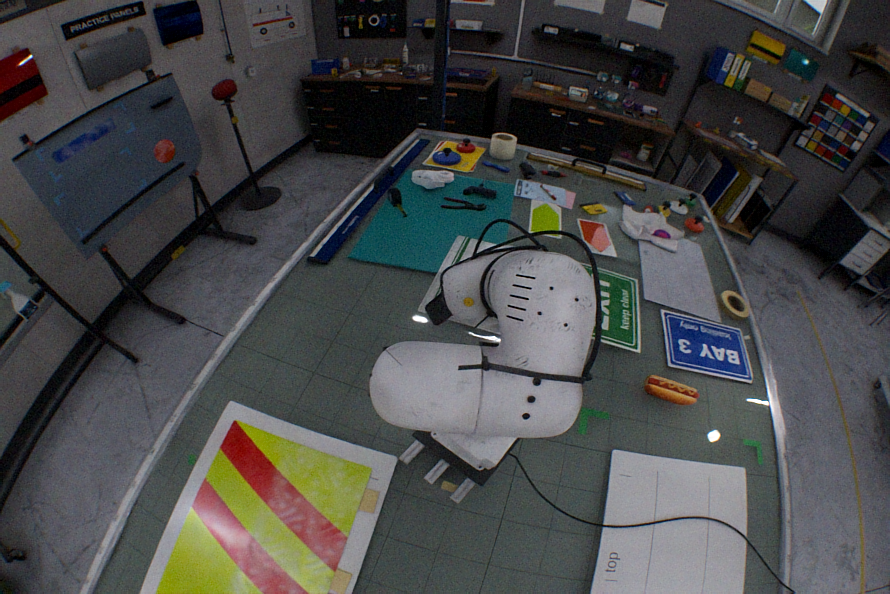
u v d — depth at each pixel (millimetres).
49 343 1361
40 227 1172
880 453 1235
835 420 1474
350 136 3099
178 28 1442
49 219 1217
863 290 2473
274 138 2981
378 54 2883
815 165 2156
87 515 1015
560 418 236
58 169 977
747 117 2198
